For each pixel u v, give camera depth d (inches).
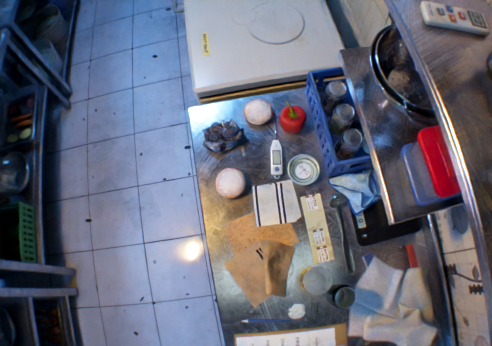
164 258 70.57
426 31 19.54
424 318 33.76
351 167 38.74
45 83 68.95
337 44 46.68
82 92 84.19
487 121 17.47
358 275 36.95
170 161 77.34
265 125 42.96
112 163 77.59
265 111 41.86
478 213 15.82
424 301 34.31
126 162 77.57
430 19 19.09
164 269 69.83
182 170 76.60
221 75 45.42
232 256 38.11
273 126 42.89
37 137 64.91
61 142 79.82
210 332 65.49
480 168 16.58
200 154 42.00
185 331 65.59
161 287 68.61
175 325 66.01
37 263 56.50
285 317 35.78
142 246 71.44
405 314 34.29
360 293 35.92
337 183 39.92
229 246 38.48
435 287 35.78
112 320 66.23
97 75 85.67
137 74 85.08
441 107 17.99
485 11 20.35
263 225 38.69
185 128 79.77
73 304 67.21
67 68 87.10
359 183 38.27
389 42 27.27
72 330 60.29
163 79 84.24
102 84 84.65
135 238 72.01
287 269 37.25
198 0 50.10
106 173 76.86
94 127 80.73
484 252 15.34
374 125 28.15
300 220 39.19
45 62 69.32
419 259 37.14
